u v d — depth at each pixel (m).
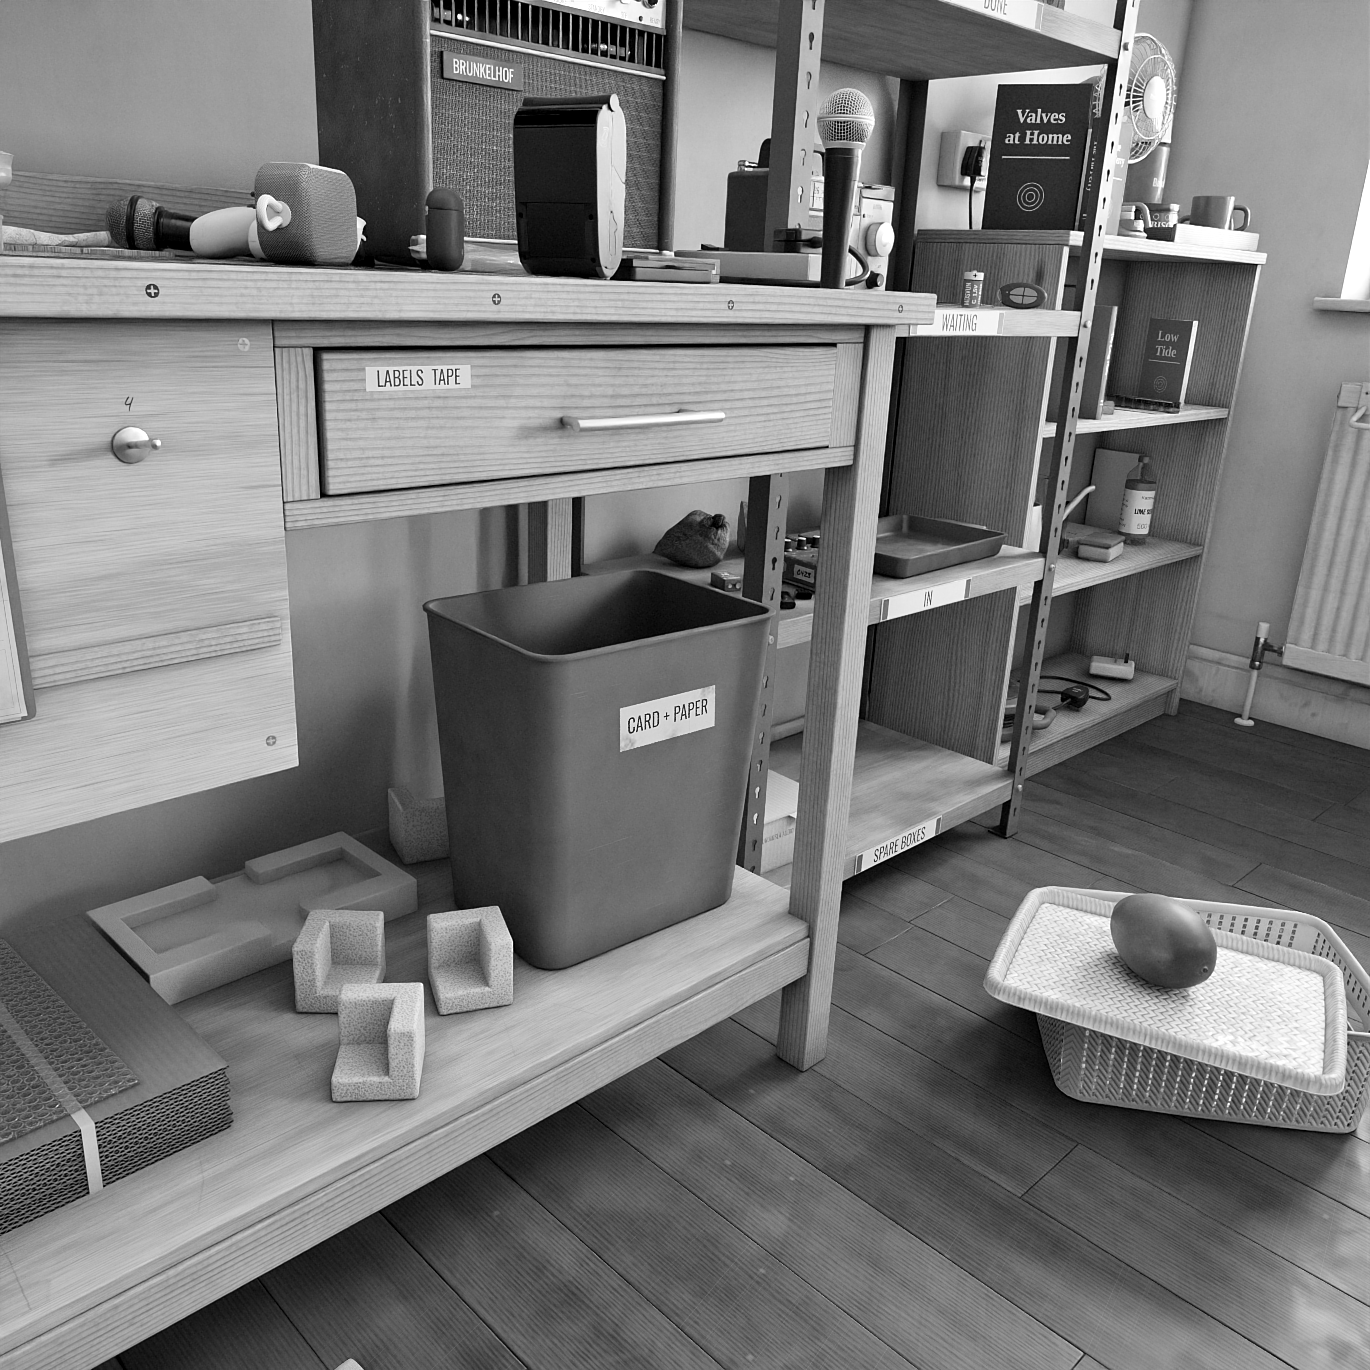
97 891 1.387
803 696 2.244
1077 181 2.029
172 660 0.769
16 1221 0.908
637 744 1.232
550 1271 1.146
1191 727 2.680
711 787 1.338
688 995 1.265
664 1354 1.064
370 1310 1.094
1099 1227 1.232
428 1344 1.063
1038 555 1.951
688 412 0.990
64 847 1.347
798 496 2.084
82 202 1.159
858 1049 1.500
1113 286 2.609
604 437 0.976
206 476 0.760
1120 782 2.359
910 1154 1.323
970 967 1.692
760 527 1.442
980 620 2.155
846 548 1.248
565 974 1.270
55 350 0.681
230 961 1.221
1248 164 2.557
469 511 1.612
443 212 0.848
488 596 1.345
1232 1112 1.392
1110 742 2.566
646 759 1.254
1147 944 1.356
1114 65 1.741
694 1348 1.071
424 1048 1.126
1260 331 2.604
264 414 0.776
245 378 0.761
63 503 0.705
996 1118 1.387
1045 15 1.560
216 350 0.744
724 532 1.752
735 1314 1.108
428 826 1.478
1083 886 1.939
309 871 1.406
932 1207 1.248
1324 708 2.644
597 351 0.948
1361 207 2.431
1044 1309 1.130
